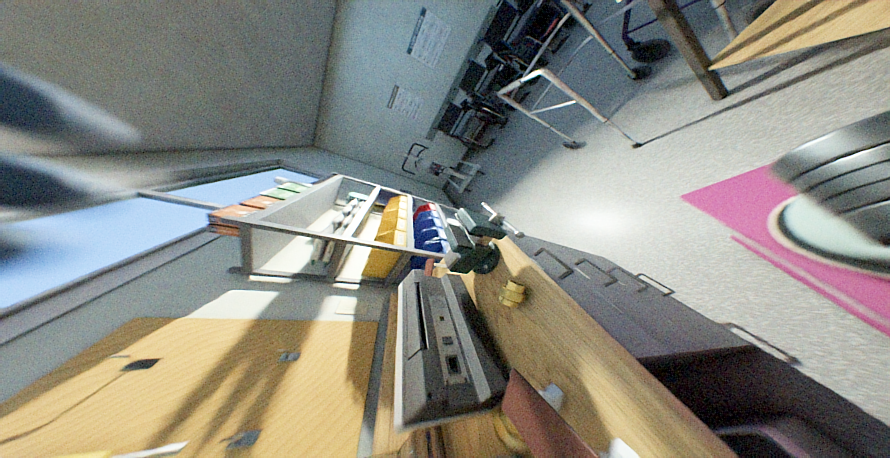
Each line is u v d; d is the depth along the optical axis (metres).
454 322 0.372
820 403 0.440
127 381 0.361
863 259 0.201
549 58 2.284
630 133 1.073
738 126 0.725
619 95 1.235
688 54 0.672
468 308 0.389
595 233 1.023
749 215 0.304
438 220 1.185
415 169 3.570
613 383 0.191
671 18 0.588
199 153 1.347
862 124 0.142
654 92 1.048
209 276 0.604
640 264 0.812
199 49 1.139
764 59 0.735
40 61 0.708
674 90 0.966
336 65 2.447
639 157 0.983
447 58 2.572
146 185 0.945
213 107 1.358
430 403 0.212
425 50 2.480
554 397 0.218
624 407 0.178
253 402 0.396
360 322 0.642
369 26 2.265
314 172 2.017
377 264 0.770
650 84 1.086
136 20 0.874
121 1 0.816
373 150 3.222
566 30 2.195
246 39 1.370
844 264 0.215
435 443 0.326
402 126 3.044
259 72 1.583
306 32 1.880
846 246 0.198
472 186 2.783
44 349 0.365
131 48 0.896
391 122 2.982
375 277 0.878
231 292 0.585
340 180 1.208
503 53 2.322
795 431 0.385
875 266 0.202
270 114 1.900
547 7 2.027
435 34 2.395
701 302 0.638
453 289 0.435
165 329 0.447
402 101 2.815
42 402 0.312
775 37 0.582
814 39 0.517
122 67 0.895
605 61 1.463
